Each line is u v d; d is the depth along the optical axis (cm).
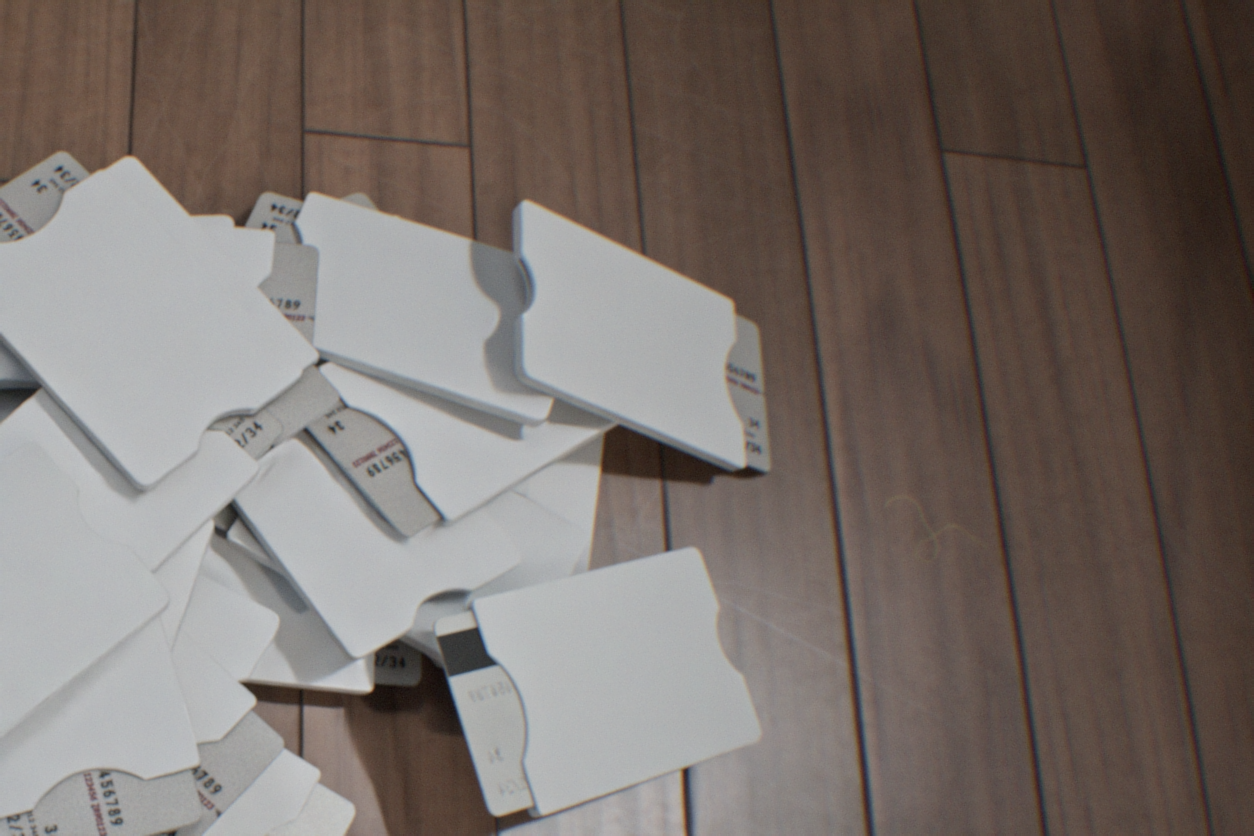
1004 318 46.4
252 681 39.7
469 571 39.1
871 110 48.6
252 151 46.2
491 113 47.4
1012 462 44.8
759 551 43.2
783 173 47.5
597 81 48.1
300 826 39.0
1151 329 46.7
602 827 40.2
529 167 46.8
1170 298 47.2
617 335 41.7
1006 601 43.3
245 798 39.0
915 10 50.1
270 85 47.1
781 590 42.8
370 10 48.3
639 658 39.9
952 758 41.6
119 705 37.1
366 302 42.1
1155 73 50.2
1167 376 46.2
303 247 42.5
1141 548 44.2
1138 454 45.2
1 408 42.1
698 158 47.4
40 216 41.7
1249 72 50.6
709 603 41.6
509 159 46.9
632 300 42.6
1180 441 45.5
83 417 38.8
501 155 46.9
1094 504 44.5
